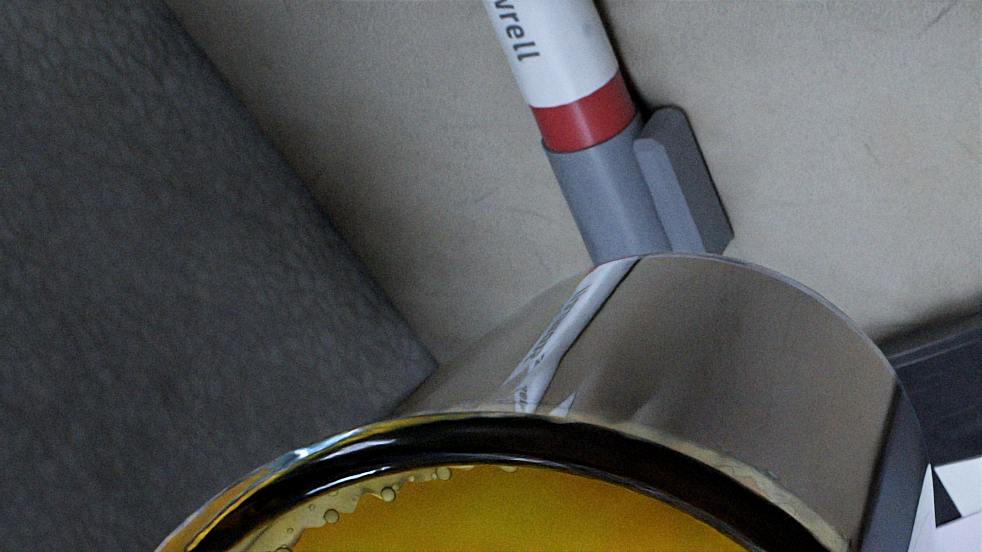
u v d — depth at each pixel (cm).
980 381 56.4
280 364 58.5
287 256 59.4
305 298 59.6
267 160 59.6
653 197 54.6
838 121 53.8
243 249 58.4
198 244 57.3
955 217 54.3
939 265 55.3
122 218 55.7
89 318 54.4
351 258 61.1
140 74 57.1
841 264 56.2
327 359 59.7
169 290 56.4
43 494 52.4
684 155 54.7
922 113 52.9
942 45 51.7
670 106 55.0
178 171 57.3
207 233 57.6
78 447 53.4
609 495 22.6
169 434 55.4
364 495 23.1
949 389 56.8
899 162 53.9
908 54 52.1
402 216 59.7
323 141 59.0
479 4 55.0
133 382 54.9
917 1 51.2
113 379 54.5
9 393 52.3
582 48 52.7
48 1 55.4
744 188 55.7
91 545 53.0
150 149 56.8
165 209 56.8
